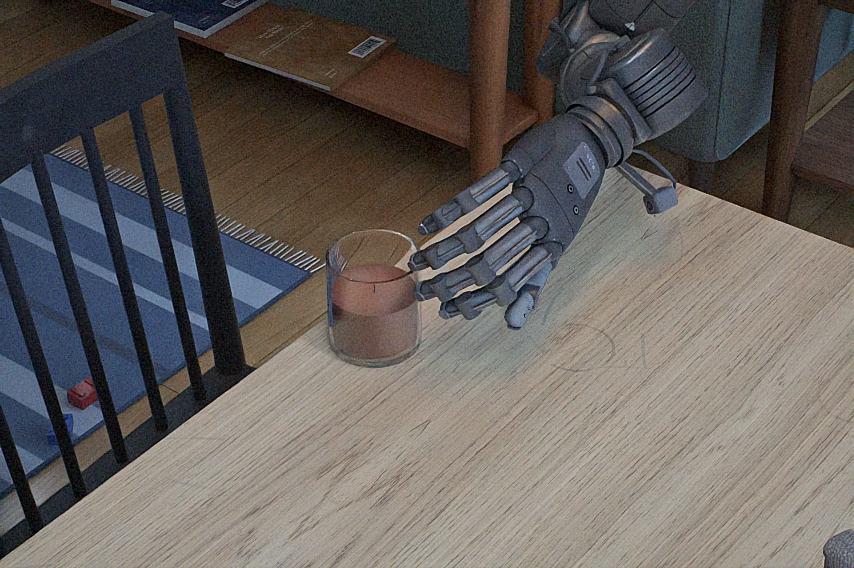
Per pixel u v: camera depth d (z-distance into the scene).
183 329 1.873
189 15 3.214
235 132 3.257
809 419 1.431
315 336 1.523
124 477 1.377
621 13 1.761
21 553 1.310
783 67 2.766
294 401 1.452
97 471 1.823
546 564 1.299
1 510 2.438
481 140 2.856
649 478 1.374
